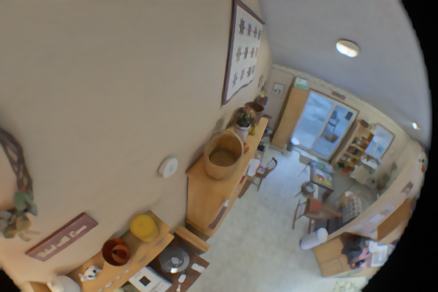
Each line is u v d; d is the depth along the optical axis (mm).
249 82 1659
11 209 123
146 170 645
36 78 187
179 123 737
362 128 2190
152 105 537
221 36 761
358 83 1498
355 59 977
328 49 1276
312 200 1825
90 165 384
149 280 734
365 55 727
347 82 1854
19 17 88
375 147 1898
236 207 2544
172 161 739
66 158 306
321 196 2391
